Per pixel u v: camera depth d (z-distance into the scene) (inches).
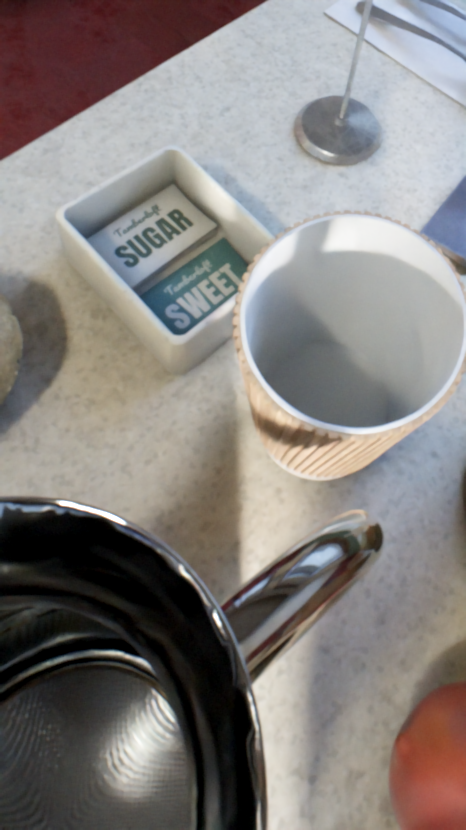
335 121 19.72
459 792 9.73
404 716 11.91
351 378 15.37
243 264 16.23
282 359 15.25
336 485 14.00
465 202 19.36
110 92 32.81
